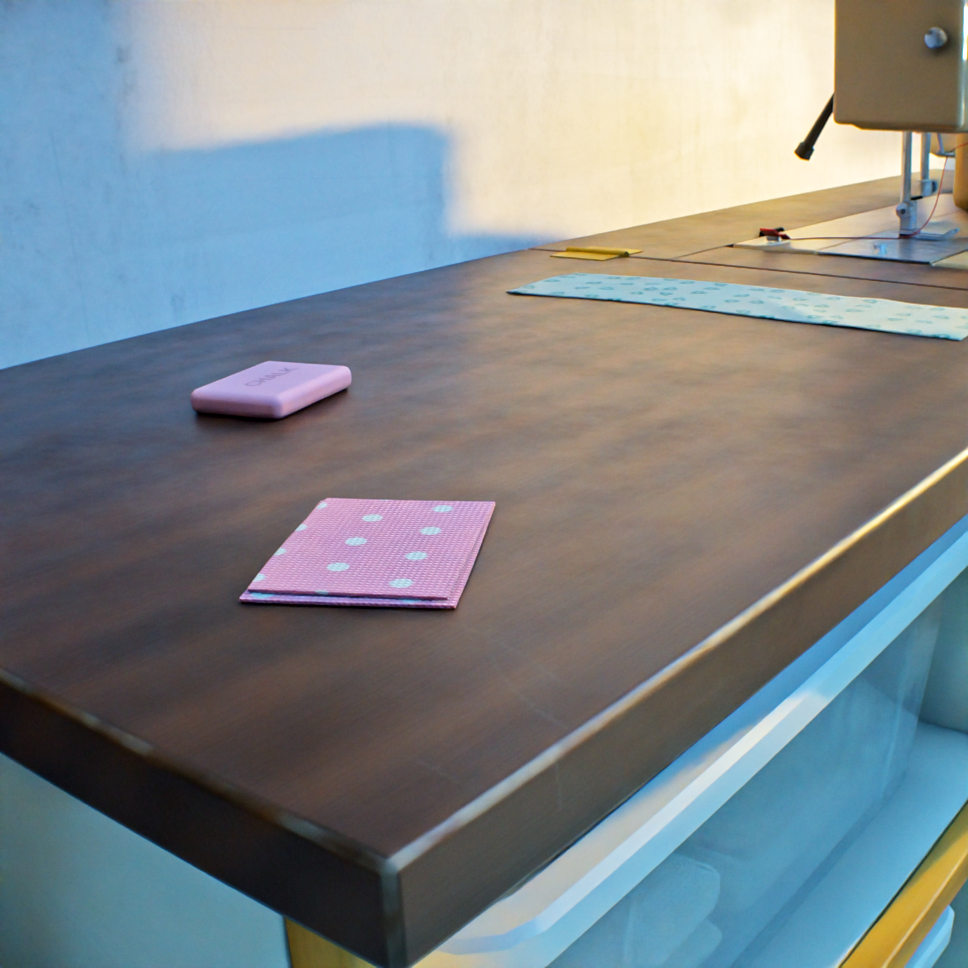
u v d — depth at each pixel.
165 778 0.231
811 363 0.506
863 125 0.782
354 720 0.242
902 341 0.541
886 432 0.412
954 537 0.581
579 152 0.885
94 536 0.343
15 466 0.408
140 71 0.595
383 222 0.746
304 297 0.686
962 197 0.973
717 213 0.993
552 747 0.231
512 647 0.271
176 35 0.607
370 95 0.718
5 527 0.352
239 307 0.672
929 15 0.731
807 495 0.356
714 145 1.028
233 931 0.256
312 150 0.692
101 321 0.606
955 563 0.571
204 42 0.621
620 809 0.380
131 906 0.282
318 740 0.235
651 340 0.553
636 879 0.368
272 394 0.448
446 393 0.477
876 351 0.524
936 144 1.036
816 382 0.476
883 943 0.534
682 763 0.404
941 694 0.708
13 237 0.559
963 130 0.761
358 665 0.265
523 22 0.812
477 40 0.781
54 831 0.296
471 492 0.368
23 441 0.436
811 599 0.309
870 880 0.579
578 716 0.241
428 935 0.208
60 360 0.561
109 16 0.574
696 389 0.471
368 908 0.203
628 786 0.253
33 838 0.305
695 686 0.268
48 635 0.282
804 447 0.399
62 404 0.484
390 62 0.725
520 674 0.259
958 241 0.817
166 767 0.231
